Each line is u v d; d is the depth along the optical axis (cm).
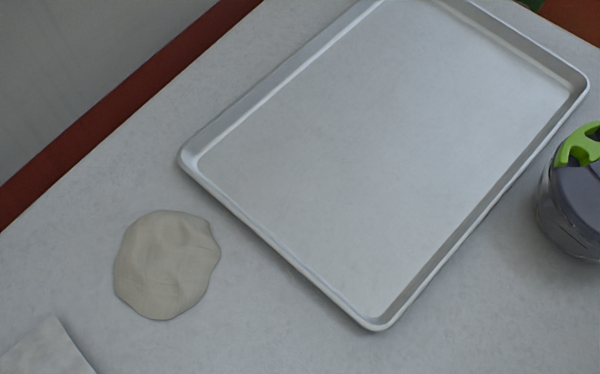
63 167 64.2
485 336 46.3
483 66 59.0
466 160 53.7
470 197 52.0
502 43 60.4
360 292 47.6
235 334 45.8
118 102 65.4
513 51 60.0
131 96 66.8
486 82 58.0
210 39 73.3
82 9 52.4
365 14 61.7
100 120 64.7
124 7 56.9
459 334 46.3
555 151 46.1
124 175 52.1
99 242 49.1
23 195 61.3
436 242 49.8
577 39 61.4
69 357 43.2
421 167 53.3
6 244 48.8
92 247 48.9
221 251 49.0
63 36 52.5
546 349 45.9
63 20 51.3
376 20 61.5
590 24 153.1
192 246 47.5
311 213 50.8
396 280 48.1
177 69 71.3
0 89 50.0
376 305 47.1
